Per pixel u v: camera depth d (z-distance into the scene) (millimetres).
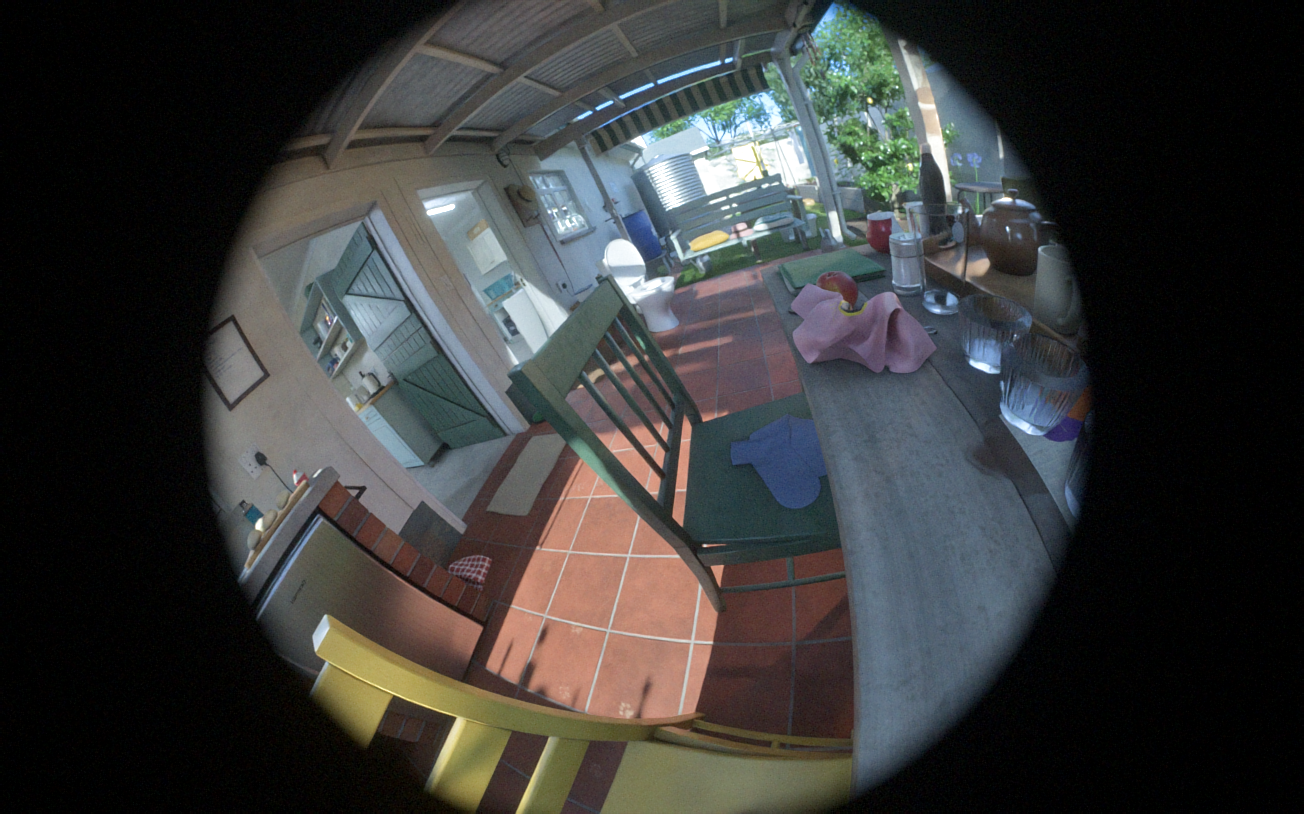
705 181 8008
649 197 5621
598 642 851
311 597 459
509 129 2061
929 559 145
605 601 976
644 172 5231
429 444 2601
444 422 2446
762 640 681
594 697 691
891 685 101
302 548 488
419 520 1364
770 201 2647
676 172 5142
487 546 1437
